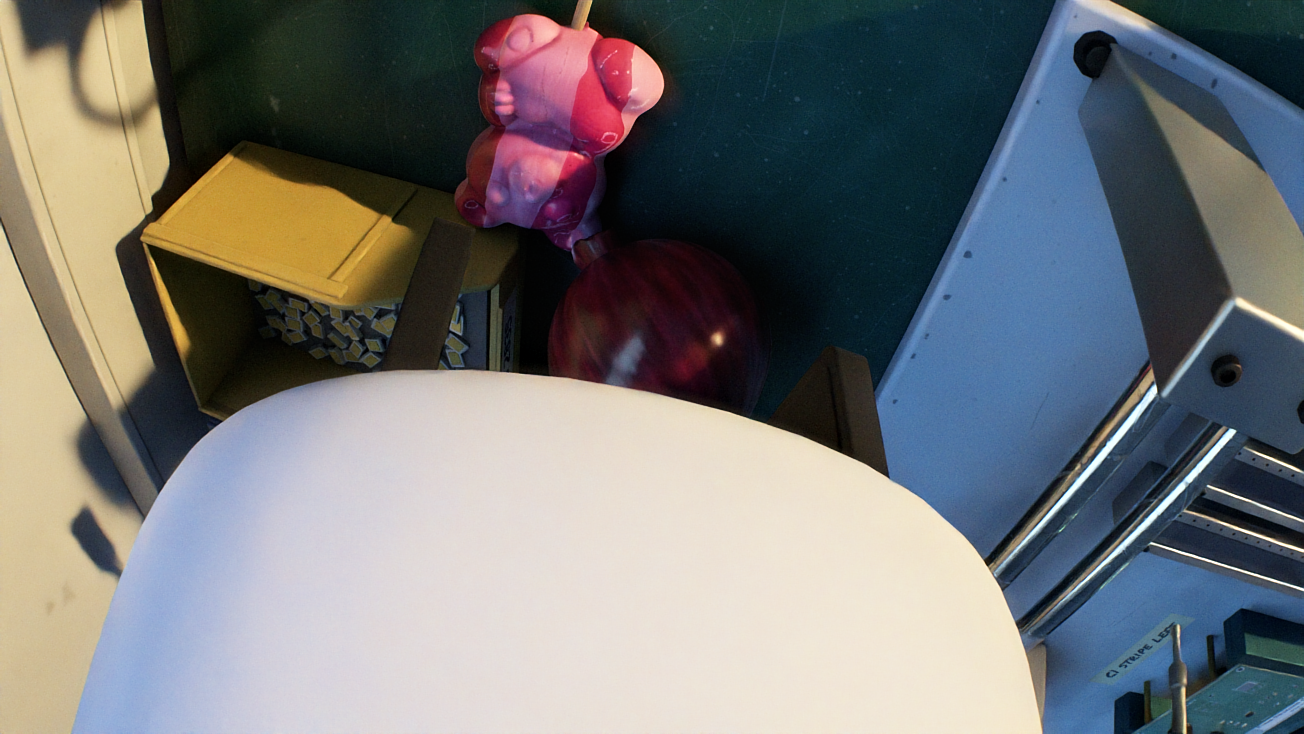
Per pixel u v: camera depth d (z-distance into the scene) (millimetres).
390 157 300
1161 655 370
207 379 337
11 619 284
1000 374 275
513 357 330
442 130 285
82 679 348
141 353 316
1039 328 256
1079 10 181
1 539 273
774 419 92
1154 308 134
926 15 210
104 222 267
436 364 62
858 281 283
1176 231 131
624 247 266
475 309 319
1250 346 111
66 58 214
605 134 243
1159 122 149
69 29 209
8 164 210
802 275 288
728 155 262
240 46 277
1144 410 139
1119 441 146
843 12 217
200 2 265
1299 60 172
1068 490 161
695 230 287
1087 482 156
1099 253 229
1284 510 249
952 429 300
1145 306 138
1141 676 390
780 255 285
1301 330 106
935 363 280
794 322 304
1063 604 189
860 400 79
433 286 67
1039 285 245
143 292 306
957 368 279
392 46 264
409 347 62
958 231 249
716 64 240
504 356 316
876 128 240
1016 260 241
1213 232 120
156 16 286
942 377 284
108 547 361
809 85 237
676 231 290
